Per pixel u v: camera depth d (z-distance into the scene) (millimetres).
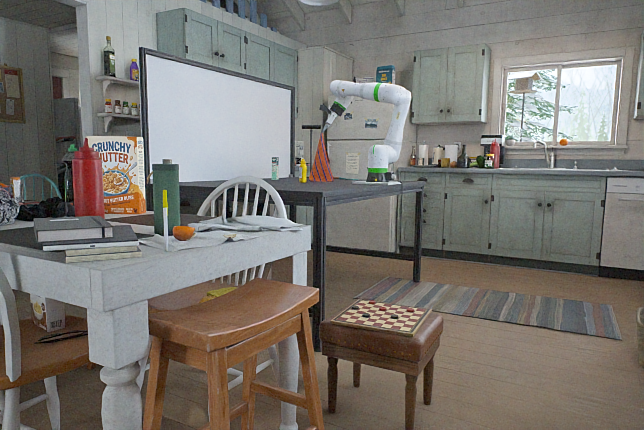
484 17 4844
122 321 976
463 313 3043
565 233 4147
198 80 3243
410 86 5298
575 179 4060
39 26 4237
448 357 2366
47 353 1261
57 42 5729
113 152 1847
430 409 1866
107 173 1858
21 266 1066
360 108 4805
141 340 1022
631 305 3277
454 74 4745
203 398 1932
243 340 1138
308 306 1336
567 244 4149
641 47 4080
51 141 4405
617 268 4042
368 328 1691
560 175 4113
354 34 5565
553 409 1877
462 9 4941
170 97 3038
